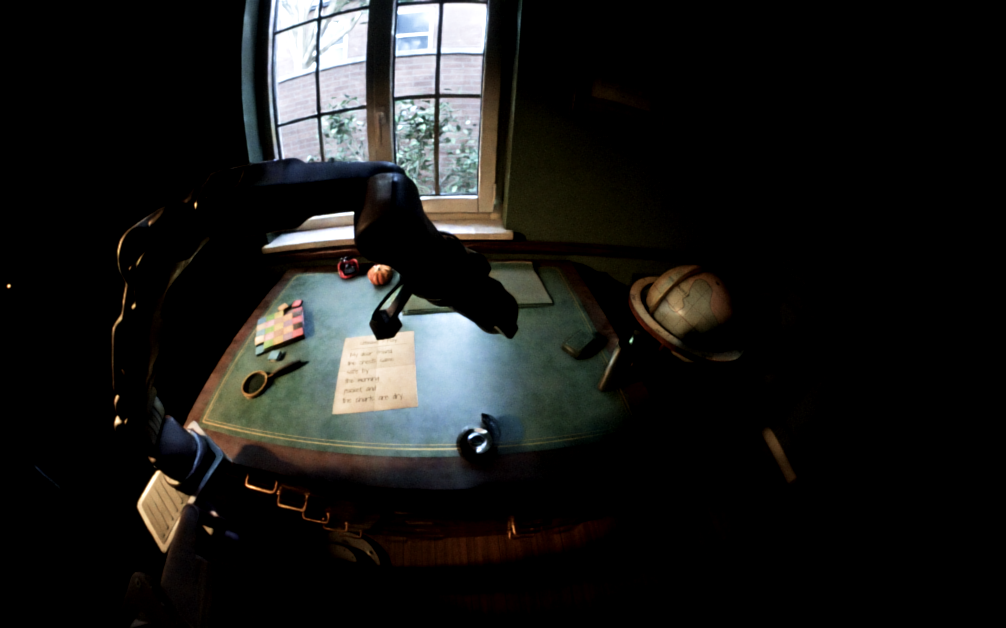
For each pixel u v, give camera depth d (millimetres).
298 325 687
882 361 485
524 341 727
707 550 830
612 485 594
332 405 527
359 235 174
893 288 416
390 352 664
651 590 736
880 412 317
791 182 909
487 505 560
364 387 574
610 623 640
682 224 1077
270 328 666
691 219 1062
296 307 776
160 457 184
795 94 577
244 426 437
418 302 821
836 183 687
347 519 674
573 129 817
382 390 574
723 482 1120
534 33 593
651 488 1166
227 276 963
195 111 471
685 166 904
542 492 531
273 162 160
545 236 1074
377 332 264
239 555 290
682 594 678
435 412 545
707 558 795
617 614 671
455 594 776
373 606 670
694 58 601
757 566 651
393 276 946
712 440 1356
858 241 625
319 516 681
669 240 1126
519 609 731
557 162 892
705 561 785
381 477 424
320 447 446
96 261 366
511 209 992
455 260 259
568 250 1103
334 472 414
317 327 715
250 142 668
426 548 933
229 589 462
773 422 1257
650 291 960
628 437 512
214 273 935
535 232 1059
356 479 412
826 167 723
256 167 152
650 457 472
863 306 633
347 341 681
